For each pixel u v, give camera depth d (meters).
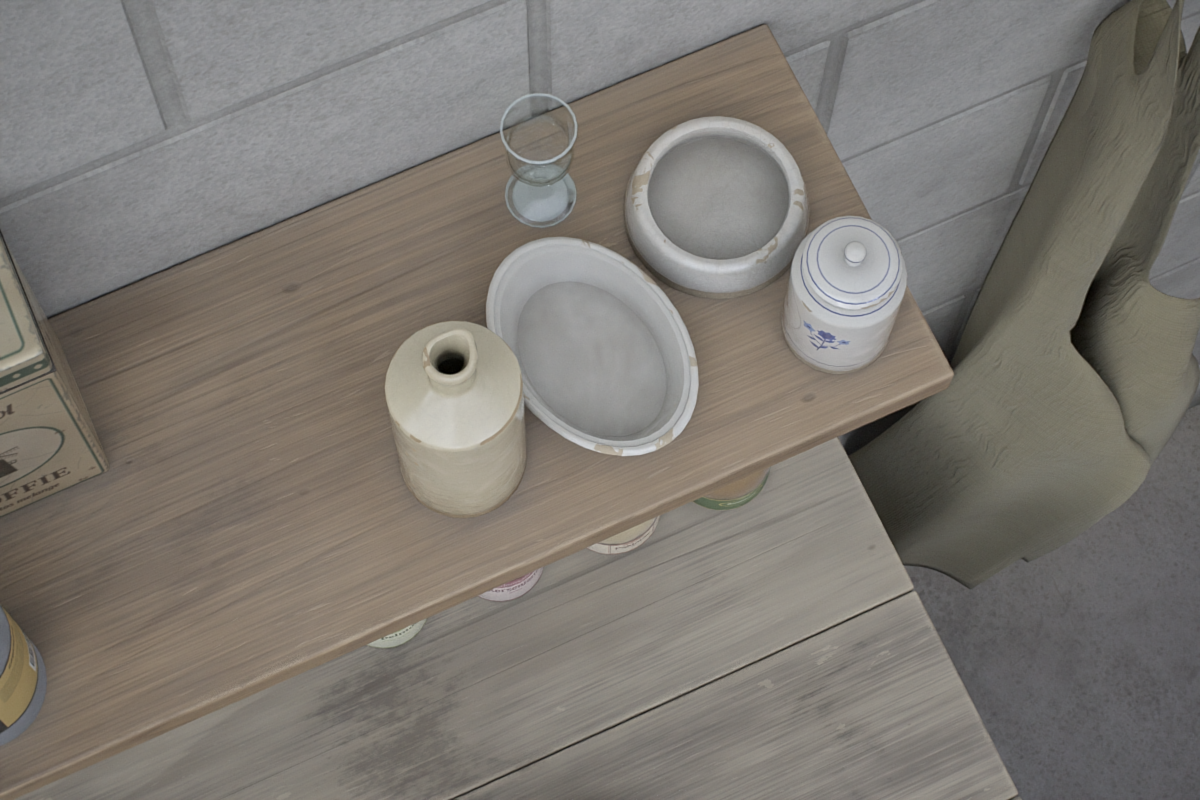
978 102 1.655
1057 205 1.735
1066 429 1.947
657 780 1.844
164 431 1.302
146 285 1.331
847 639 1.883
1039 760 2.721
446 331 1.158
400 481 1.293
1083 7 1.583
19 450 1.214
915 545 2.263
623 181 1.355
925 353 1.321
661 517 1.915
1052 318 1.812
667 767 1.847
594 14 1.291
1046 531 2.174
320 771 1.844
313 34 1.179
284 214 1.343
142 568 1.276
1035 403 1.938
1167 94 1.496
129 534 1.282
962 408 2.012
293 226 1.344
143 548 1.279
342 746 1.851
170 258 1.329
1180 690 2.749
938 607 2.781
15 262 1.201
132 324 1.323
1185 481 2.835
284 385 1.311
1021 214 1.885
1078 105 1.698
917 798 1.840
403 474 1.275
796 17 1.406
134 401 1.308
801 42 1.440
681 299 1.330
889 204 1.762
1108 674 2.755
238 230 1.335
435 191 1.352
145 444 1.299
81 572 1.275
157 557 1.278
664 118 1.368
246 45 1.160
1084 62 1.681
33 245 1.245
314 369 1.315
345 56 1.212
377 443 1.301
